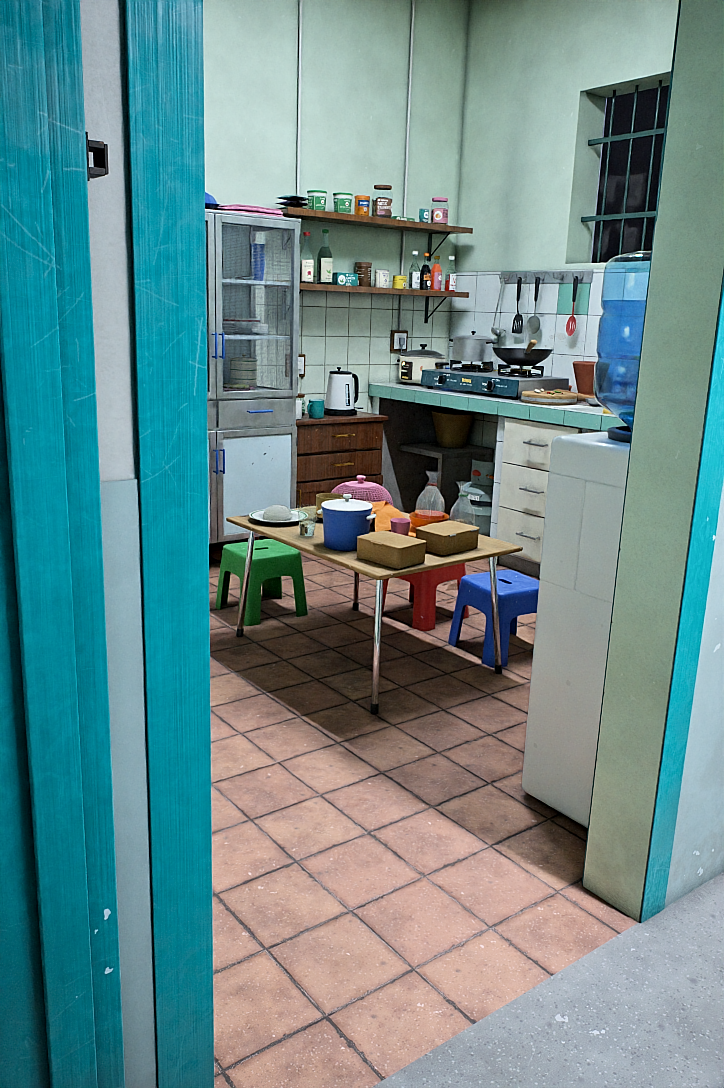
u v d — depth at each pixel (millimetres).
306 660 3075
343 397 4530
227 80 4059
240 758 2390
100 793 905
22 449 770
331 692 2823
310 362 4661
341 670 2999
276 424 4094
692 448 1559
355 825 2095
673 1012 1559
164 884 1056
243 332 4169
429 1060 1442
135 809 1012
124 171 851
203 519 979
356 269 4652
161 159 864
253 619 3396
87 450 817
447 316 5158
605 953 1699
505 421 4147
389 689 2860
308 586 3902
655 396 1605
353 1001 1560
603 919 1795
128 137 842
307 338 4618
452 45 4764
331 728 2579
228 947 1682
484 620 3540
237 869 1916
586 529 1971
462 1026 1513
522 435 4073
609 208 6898
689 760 1763
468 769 2372
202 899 1096
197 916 1097
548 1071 1428
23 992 902
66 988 917
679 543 1604
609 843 1824
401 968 1642
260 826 2079
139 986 1071
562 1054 1462
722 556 1667
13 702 828
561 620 2063
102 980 956
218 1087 1379
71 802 874
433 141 4828
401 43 4570
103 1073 984
